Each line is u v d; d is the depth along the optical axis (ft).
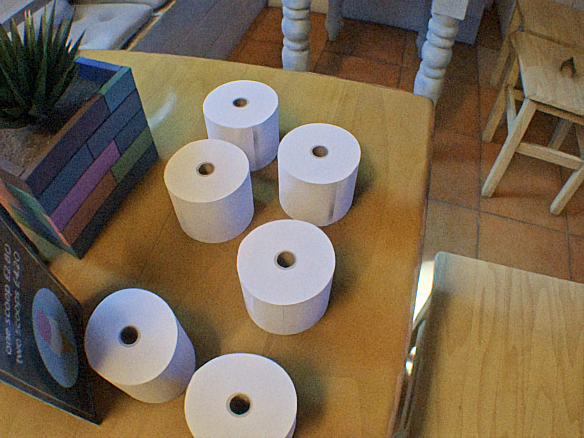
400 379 1.000
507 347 2.036
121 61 1.697
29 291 0.778
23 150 1.002
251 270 0.947
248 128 1.201
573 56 3.624
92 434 0.888
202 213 1.086
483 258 4.024
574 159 3.677
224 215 1.113
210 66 1.657
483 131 5.019
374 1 6.045
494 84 5.499
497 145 4.891
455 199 4.423
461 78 5.608
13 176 0.890
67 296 0.998
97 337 0.847
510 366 1.977
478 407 1.866
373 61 5.745
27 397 0.923
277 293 0.917
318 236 0.998
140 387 0.815
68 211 1.049
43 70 0.873
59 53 0.965
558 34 3.853
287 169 1.109
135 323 0.870
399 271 1.158
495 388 1.916
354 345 1.042
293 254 0.971
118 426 0.907
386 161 1.378
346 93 1.564
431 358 2.021
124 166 1.223
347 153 1.142
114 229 1.223
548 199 4.445
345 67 5.648
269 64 5.667
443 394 1.914
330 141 1.166
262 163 1.340
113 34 3.238
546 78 3.353
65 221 1.049
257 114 1.224
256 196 1.295
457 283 2.253
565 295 2.192
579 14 4.221
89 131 1.030
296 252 0.974
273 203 1.281
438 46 3.467
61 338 0.874
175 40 4.216
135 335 0.907
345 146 1.156
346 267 1.164
